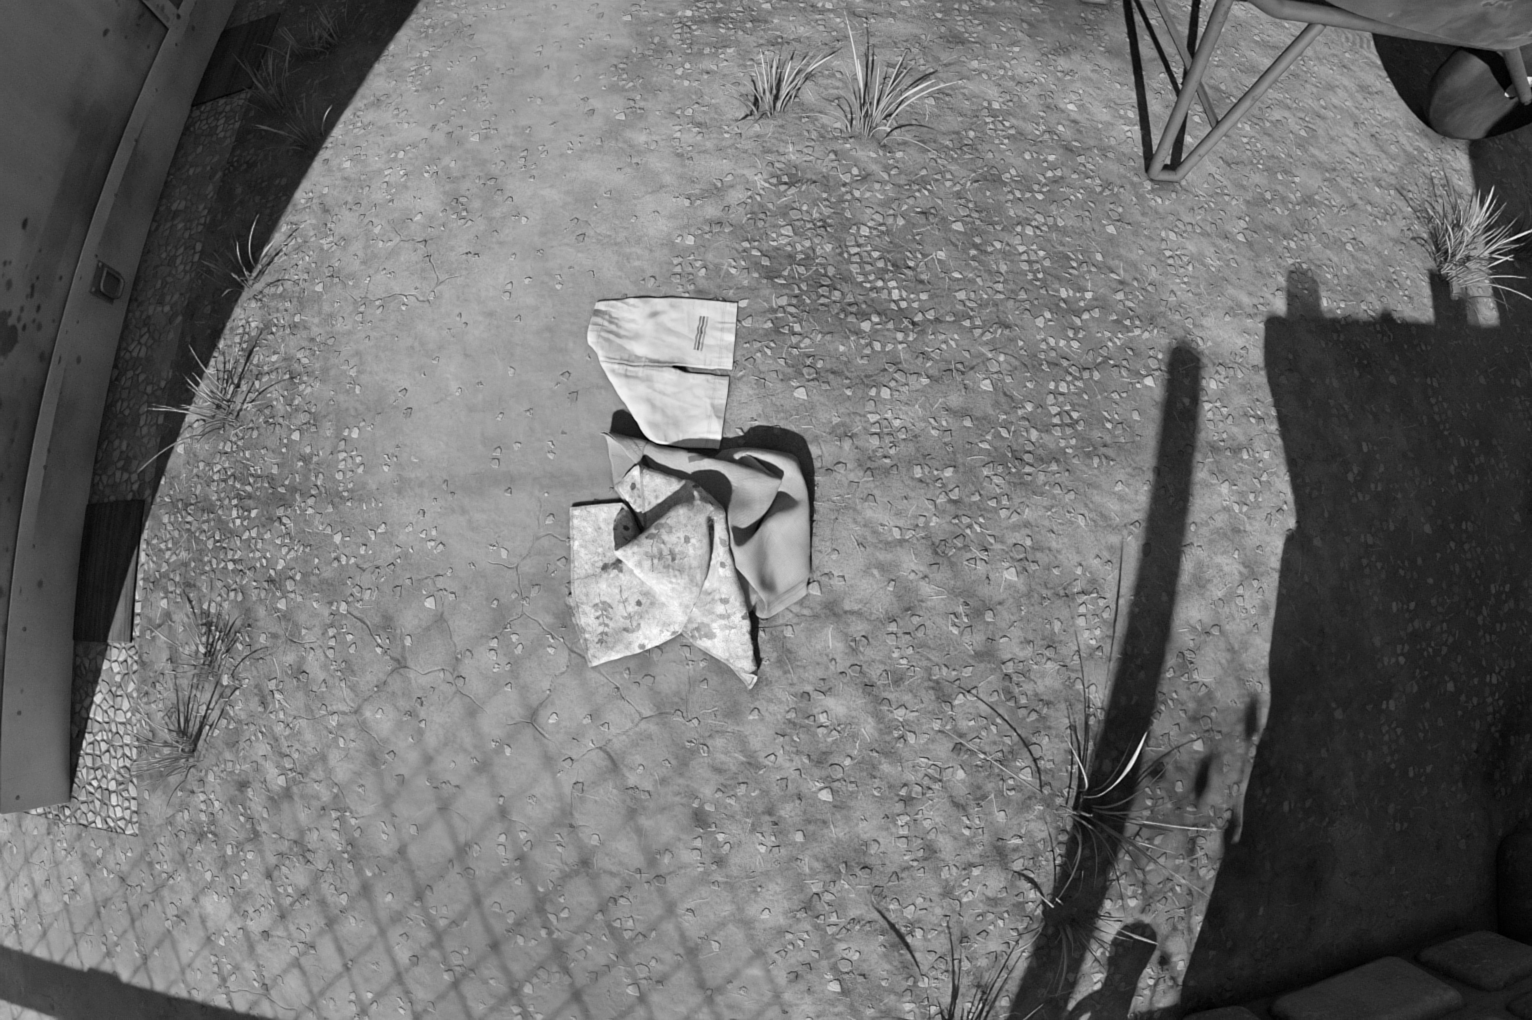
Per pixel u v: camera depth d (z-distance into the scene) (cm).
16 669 76.6
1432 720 78.7
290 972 76.6
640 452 90.2
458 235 101.3
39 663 81.0
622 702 85.0
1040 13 109.4
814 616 86.7
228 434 95.4
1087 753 81.3
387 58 112.3
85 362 93.6
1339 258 96.5
